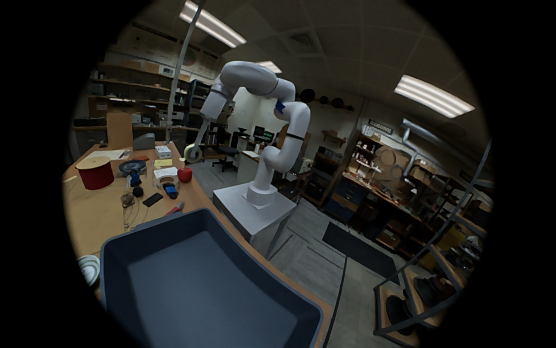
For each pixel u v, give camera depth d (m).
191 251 0.251
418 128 1.290
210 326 0.119
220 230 0.281
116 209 0.200
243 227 0.419
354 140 2.330
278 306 0.200
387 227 1.694
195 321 0.116
